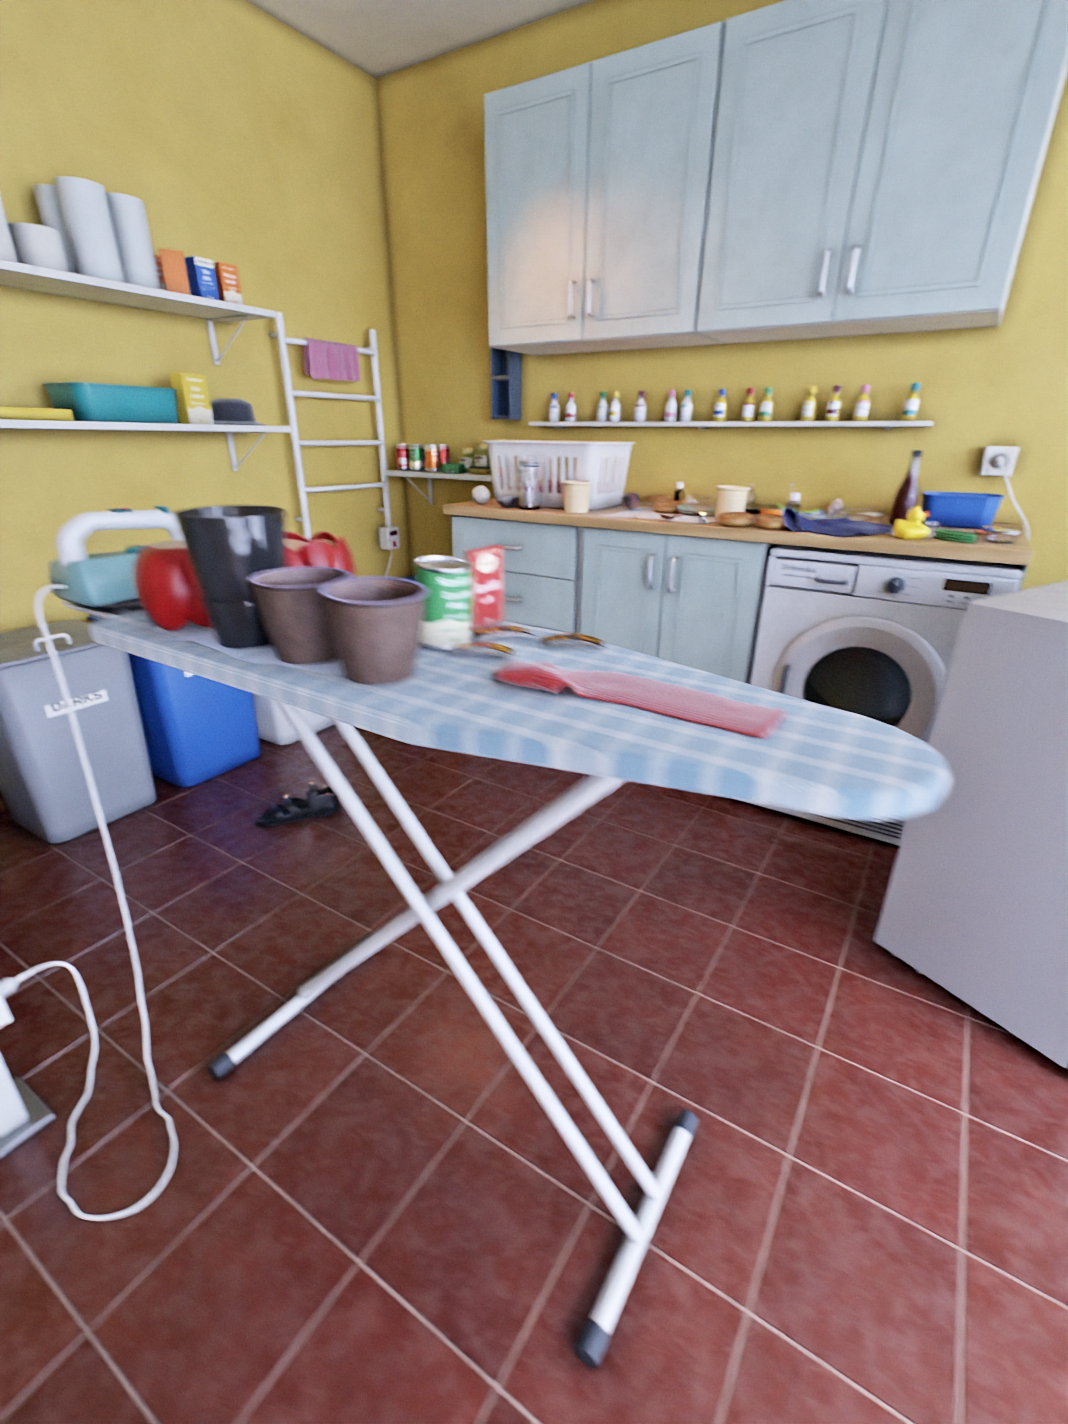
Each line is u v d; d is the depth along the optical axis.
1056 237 1.774
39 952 1.544
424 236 2.759
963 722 1.298
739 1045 1.326
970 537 1.638
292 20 2.288
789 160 1.770
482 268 2.668
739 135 1.810
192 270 2.039
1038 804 1.215
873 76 1.636
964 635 1.264
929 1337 0.905
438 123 2.569
